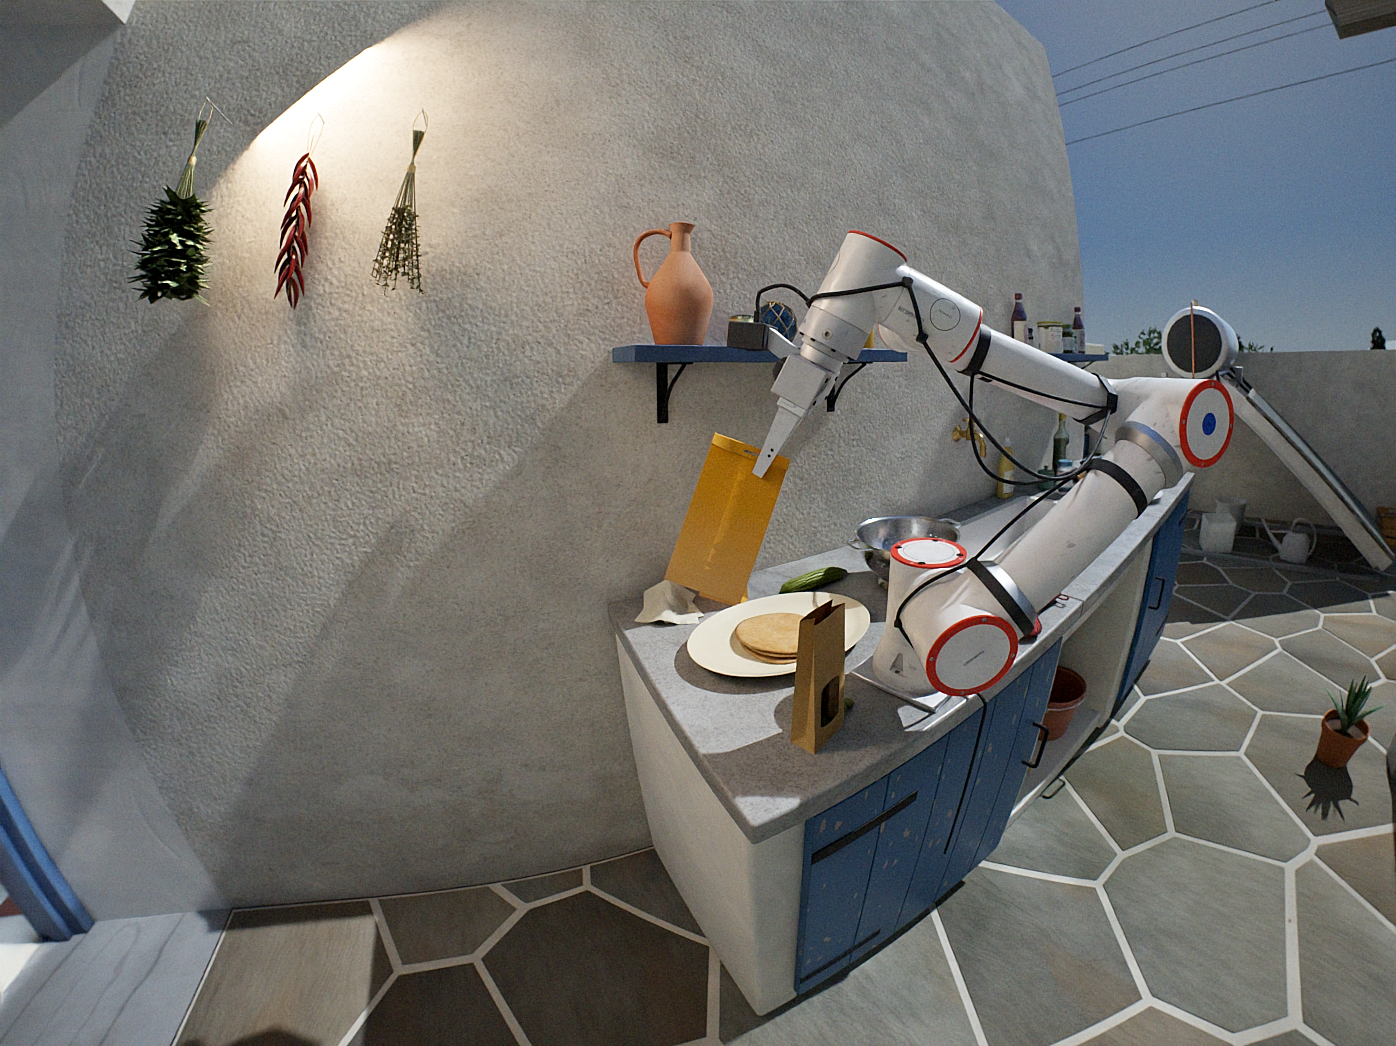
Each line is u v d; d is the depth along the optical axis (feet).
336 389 2.044
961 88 5.260
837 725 1.687
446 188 2.396
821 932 1.372
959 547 2.142
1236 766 2.372
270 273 1.796
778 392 1.679
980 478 5.169
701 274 2.871
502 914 1.751
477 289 2.523
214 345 1.580
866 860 1.512
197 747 1.072
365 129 2.077
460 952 1.299
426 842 1.854
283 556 1.759
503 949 1.443
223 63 1.415
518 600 2.570
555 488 2.755
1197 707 3.499
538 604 2.638
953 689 1.470
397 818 1.791
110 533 1.020
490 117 2.517
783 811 1.240
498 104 2.539
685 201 3.268
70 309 0.919
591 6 2.832
